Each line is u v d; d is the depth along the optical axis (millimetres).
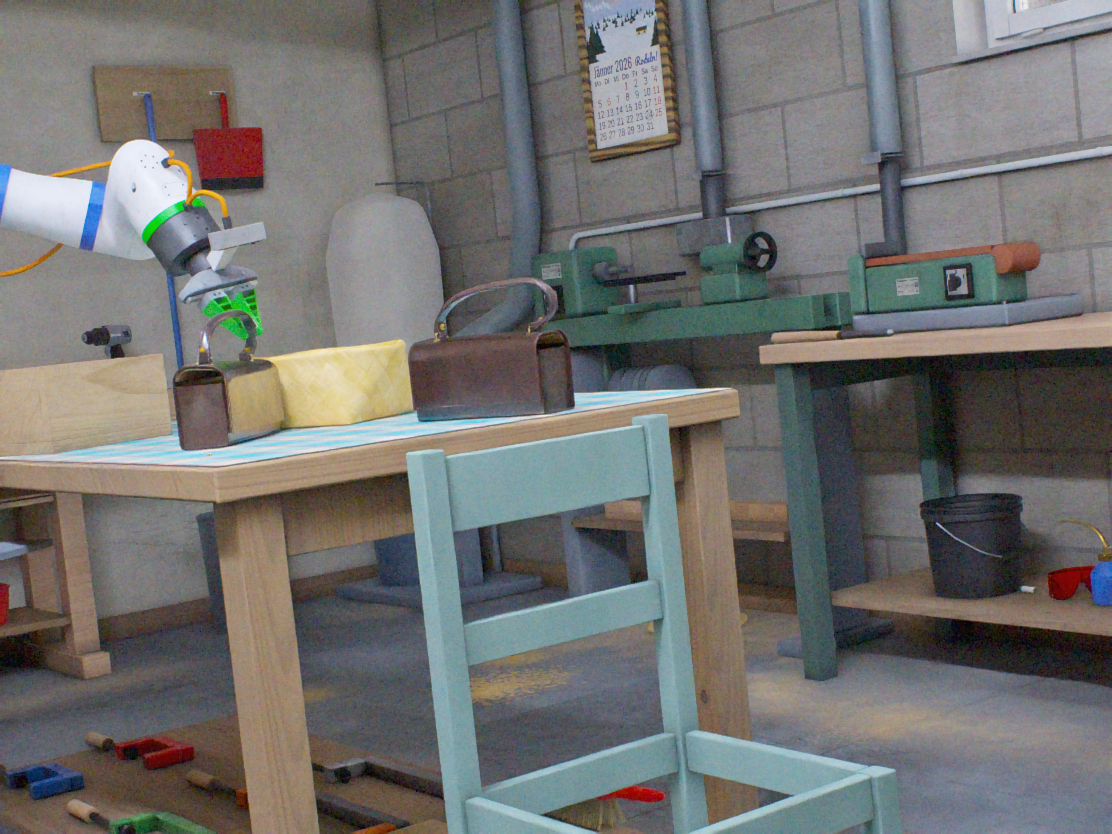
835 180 4783
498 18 5765
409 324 6074
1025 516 4397
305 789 2009
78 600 5320
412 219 6115
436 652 1995
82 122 5908
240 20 6263
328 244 6201
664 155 5353
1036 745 3490
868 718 3840
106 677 5274
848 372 4330
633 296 4994
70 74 5884
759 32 4950
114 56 5978
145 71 6003
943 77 4433
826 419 4576
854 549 4635
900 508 4740
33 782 3126
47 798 3111
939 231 4507
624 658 4756
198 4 6166
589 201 5686
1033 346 3559
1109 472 4175
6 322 5748
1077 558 4283
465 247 6314
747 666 4494
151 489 2070
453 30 6201
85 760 3373
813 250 4885
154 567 6051
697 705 2424
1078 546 4276
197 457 2123
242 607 1975
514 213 5824
